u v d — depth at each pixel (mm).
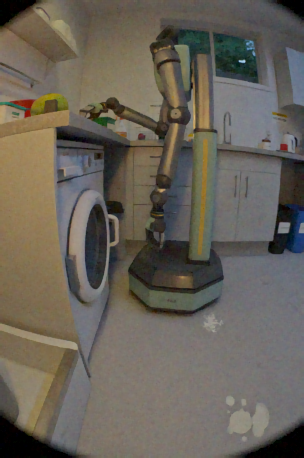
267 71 1866
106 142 1126
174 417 541
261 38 1745
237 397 600
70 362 521
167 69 788
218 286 1172
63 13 1109
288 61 1540
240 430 445
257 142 2115
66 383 451
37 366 624
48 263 562
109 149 1547
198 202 1094
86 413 527
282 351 795
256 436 400
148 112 2059
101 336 955
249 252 1883
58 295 590
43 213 524
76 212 710
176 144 877
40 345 583
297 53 1493
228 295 1308
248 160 1609
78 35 1554
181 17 1702
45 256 556
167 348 900
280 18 1363
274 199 1686
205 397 623
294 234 1851
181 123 848
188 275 1085
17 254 558
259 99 1980
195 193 1090
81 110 1018
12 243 549
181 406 589
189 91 976
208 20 1701
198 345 913
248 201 1696
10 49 735
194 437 447
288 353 772
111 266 1675
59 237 546
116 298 1278
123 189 1625
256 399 570
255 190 1671
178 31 932
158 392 658
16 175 497
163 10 1676
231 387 655
